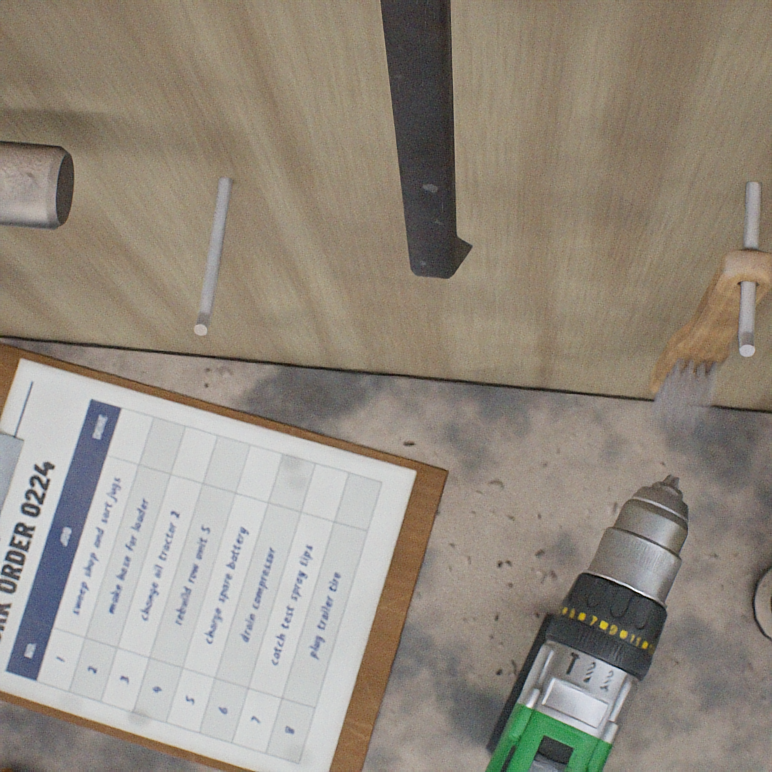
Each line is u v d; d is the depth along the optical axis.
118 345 1.132
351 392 1.117
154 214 0.799
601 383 1.079
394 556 1.092
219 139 0.678
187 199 0.768
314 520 1.098
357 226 0.782
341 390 1.118
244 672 1.081
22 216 0.597
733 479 1.093
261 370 1.123
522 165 0.669
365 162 0.687
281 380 1.121
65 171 0.604
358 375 1.119
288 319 0.995
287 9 0.539
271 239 0.822
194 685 1.081
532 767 0.844
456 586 1.089
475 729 1.070
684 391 0.864
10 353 1.132
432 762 1.067
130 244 0.860
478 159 0.667
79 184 0.762
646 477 1.096
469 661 1.079
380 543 1.093
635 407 1.106
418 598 1.089
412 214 0.539
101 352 1.132
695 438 1.100
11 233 0.864
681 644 1.074
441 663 1.080
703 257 0.767
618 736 1.064
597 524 1.092
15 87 0.639
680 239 0.744
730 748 1.059
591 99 0.588
